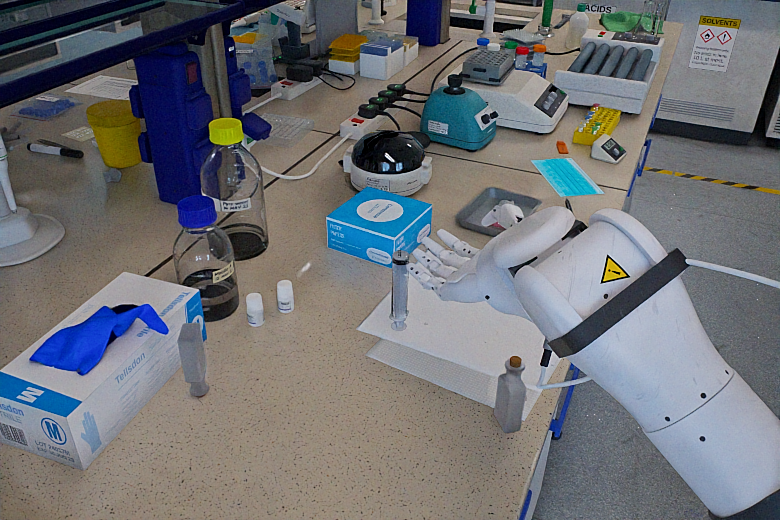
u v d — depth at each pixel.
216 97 1.261
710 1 3.587
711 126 3.960
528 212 1.331
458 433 0.853
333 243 1.198
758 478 0.463
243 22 2.406
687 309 0.492
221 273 0.994
